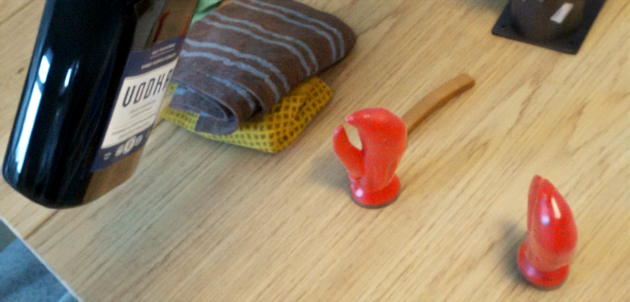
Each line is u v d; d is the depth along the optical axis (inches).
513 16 30.62
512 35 30.84
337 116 30.46
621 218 25.33
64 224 30.07
